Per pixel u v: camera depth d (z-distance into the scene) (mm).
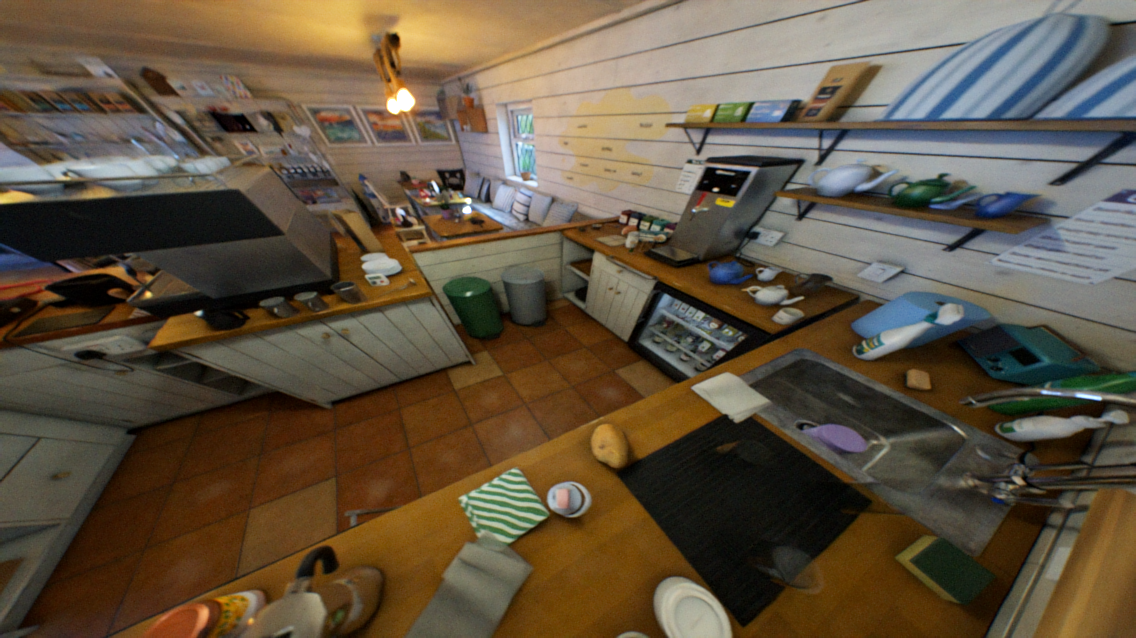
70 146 2639
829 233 1129
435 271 1705
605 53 1526
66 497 1071
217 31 1795
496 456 1334
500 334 2110
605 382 1718
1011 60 592
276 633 299
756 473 554
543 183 2744
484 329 1959
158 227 717
